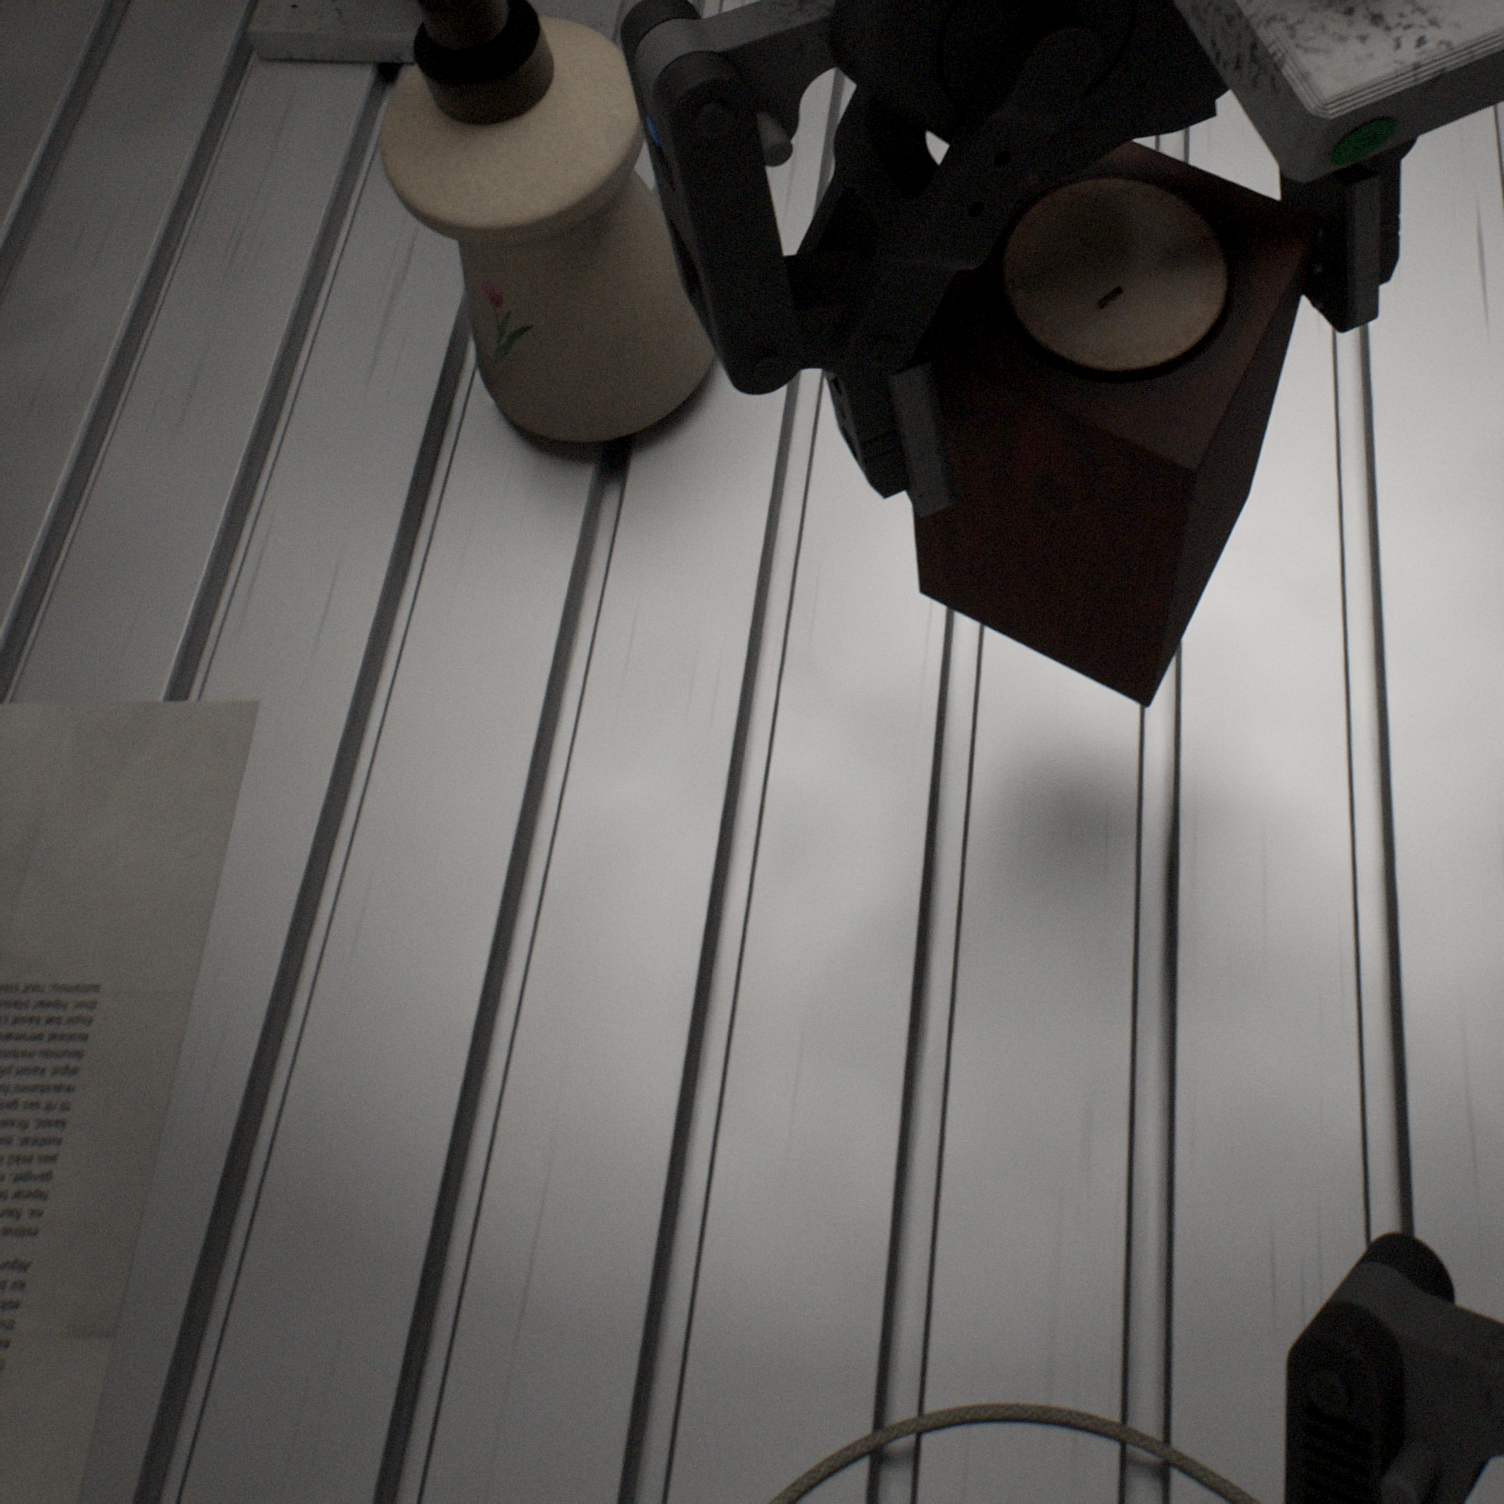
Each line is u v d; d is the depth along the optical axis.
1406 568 0.528
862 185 0.299
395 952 0.488
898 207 0.290
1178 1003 0.467
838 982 0.476
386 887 0.498
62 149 0.666
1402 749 0.499
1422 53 0.192
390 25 0.655
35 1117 0.471
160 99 0.663
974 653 0.536
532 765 0.515
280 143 0.648
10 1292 0.449
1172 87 0.295
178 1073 0.475
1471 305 0.576
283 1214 0.455
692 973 0.480
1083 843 0.491
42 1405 0.435
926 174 0.299
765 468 0.562
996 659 0.522
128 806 0.516
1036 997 0.470
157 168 0.645
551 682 0.529
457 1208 0.463
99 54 0.688
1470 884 0.478
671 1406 0.436
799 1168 0.452
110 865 0.507
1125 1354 0.426
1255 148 0.616
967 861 0.491
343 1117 0.466
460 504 0.562
